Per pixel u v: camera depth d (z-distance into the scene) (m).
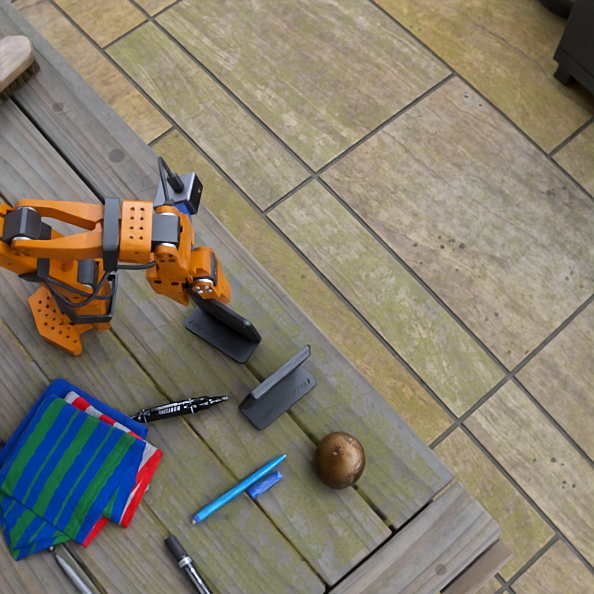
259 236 1.929
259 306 1.069
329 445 0.966
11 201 1.132
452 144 2.000
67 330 1.048
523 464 1.736
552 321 1.841
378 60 2.089
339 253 1.910
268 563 0.963
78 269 0.939
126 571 0.963
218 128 2.030
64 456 0.984
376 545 0.967
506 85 2.058
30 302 1.062
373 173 1.977
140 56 2.113
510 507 1.706
